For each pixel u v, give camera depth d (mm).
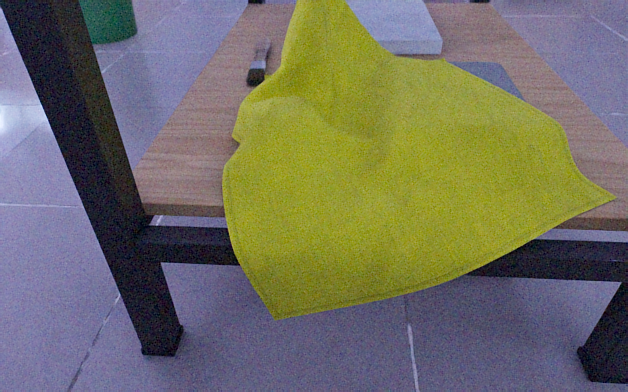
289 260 445
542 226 438
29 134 1071
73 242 760
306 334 602
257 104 533
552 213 446
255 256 447
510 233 438
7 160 978
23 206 844
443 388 537
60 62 343
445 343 586
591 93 1177
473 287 660
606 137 564
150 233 466
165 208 481
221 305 645
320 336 599
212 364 569
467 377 547
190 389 543
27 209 836
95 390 545
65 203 848
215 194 487
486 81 589
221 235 461
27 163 966
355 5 998
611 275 431
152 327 545
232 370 562
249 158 488
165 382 551
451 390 534
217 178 511
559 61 1361
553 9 1810
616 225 446
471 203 457
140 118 1123
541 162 482
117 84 1301
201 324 619
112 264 480
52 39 332
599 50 1428
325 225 449
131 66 1414
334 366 563
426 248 434
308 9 567
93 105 375
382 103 572
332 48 618
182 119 631
